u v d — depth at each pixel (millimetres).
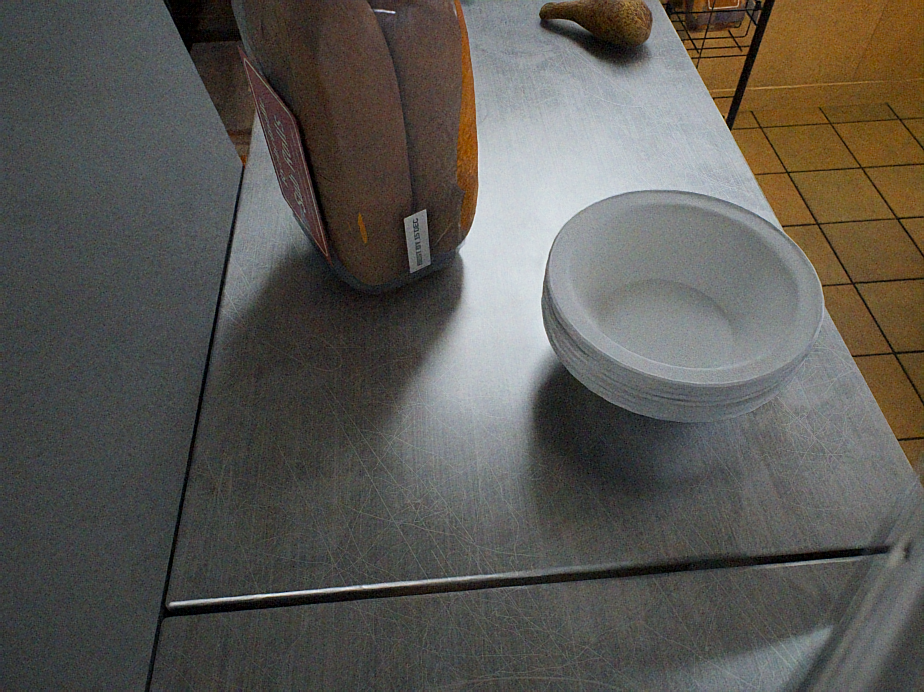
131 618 350
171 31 677
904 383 2159
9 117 546
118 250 493
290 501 391
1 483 374
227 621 351
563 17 712
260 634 346
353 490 395
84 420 408
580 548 372
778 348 358
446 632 346
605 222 424
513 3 752
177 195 541
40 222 490
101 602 351
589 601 355
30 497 373
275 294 490
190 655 341
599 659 338
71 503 377
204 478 401
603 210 426
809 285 385
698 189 556
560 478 398
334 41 342
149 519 382
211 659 339
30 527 364
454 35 365
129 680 333
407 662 338
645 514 384
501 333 465
